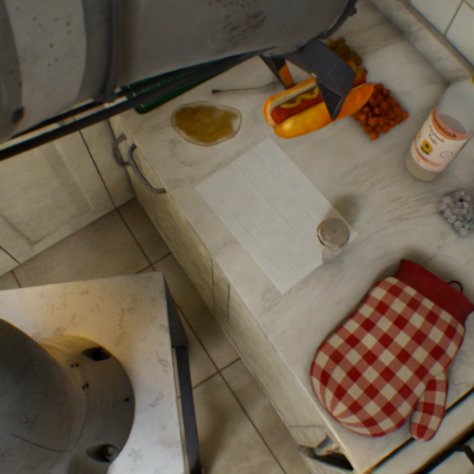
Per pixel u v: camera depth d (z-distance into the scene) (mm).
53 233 1674
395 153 937
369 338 781
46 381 481
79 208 1639
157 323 891
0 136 225
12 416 444
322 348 791
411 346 771
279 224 891
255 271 863
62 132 332
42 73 211
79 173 1470
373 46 1024
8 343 479
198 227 891
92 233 1853
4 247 1561
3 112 209
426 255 868
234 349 1705
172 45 256
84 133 1330
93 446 751
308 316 835
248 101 979
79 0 205
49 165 1358
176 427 830
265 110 626
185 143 949
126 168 1576
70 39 211
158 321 892
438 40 955
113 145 1230
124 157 1469
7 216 1448
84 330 888
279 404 1404
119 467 809
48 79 216
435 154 830
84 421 665
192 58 276
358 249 873
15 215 1461
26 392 457
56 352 673
